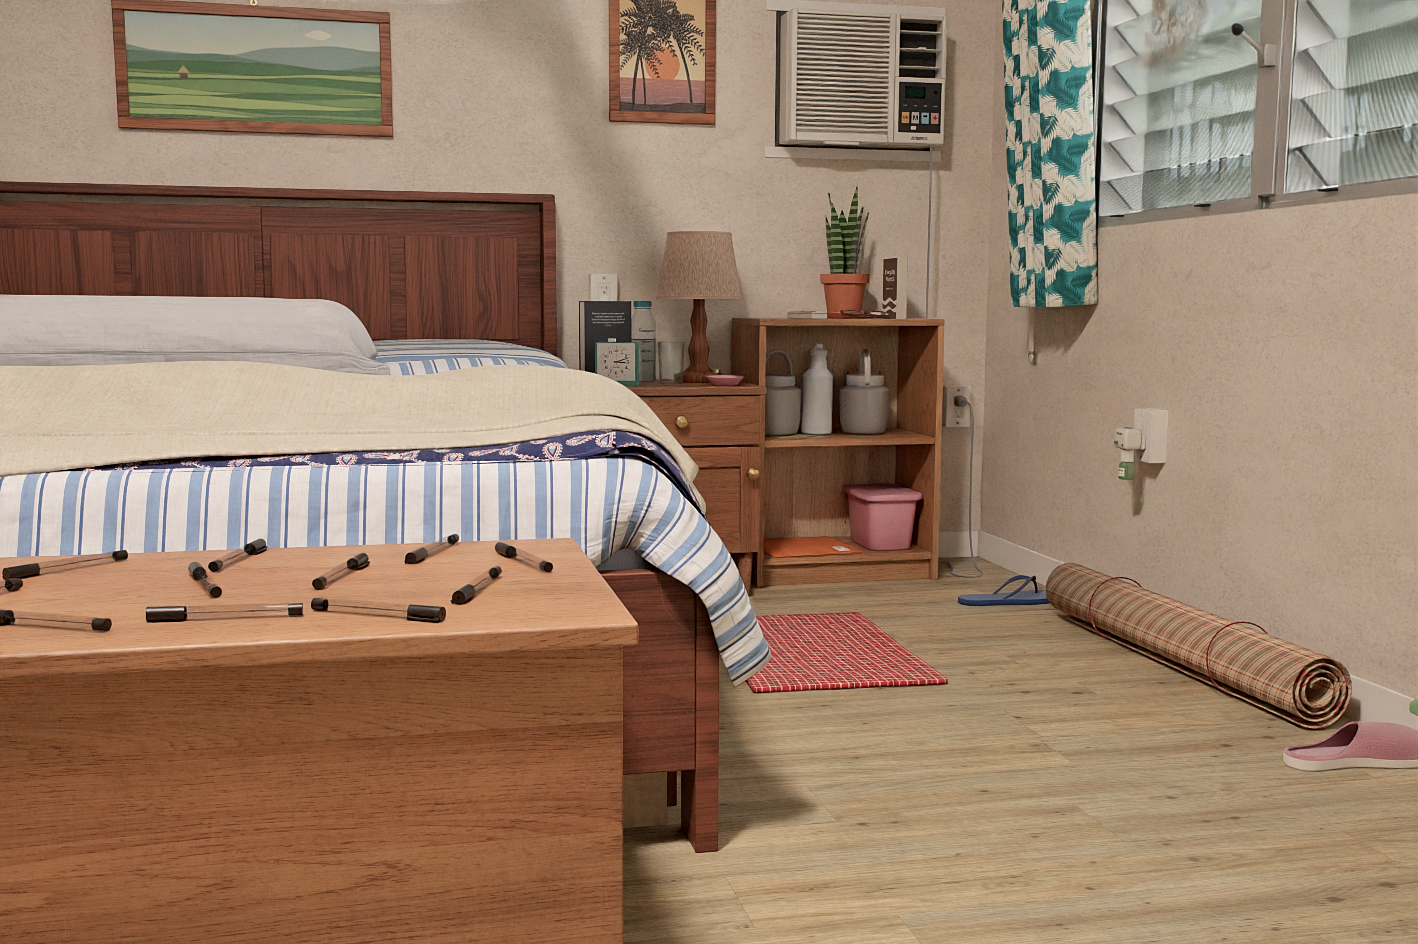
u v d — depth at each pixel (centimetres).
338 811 124.6
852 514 387.2
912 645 301.6
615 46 365.4
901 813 202.1
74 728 118.6
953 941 161.7
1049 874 180.8
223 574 148.4
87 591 139.6
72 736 118.7
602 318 354.6
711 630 183.5
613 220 373.0
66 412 210.9
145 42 341.0
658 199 375.0
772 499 391.0
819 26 366.9
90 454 174.0
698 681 183.9
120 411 213.4
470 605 133.5
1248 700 257.3
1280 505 269.3
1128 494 325.0
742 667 184.0
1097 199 342.0
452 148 361.3
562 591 140.2
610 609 132.0
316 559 157.2
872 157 386.3
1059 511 359.1
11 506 165.7
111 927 121.4
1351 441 249.0
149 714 119.9
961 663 286.7
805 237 385.4
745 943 160.9
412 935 127.6
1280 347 268.1
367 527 174.0
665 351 380.7
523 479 179.4
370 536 173.8
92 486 168.3
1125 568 327.2
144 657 117.1
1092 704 257.7
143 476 170.3
